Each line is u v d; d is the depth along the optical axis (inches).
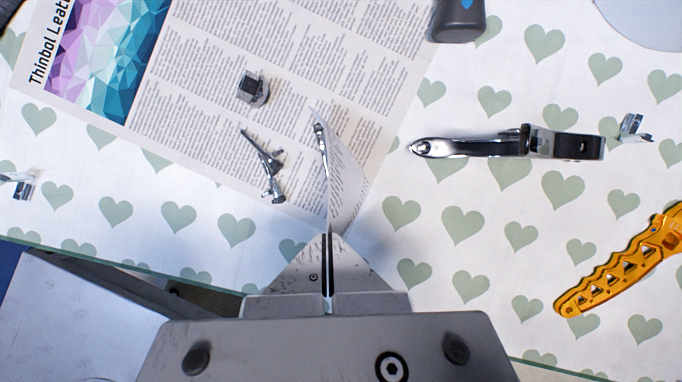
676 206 8.79
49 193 9.09
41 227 9.19
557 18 8.44
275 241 9.16
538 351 9.43
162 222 9.14
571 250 9.10
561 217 9.00
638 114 8.46
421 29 8.50
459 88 8.66
